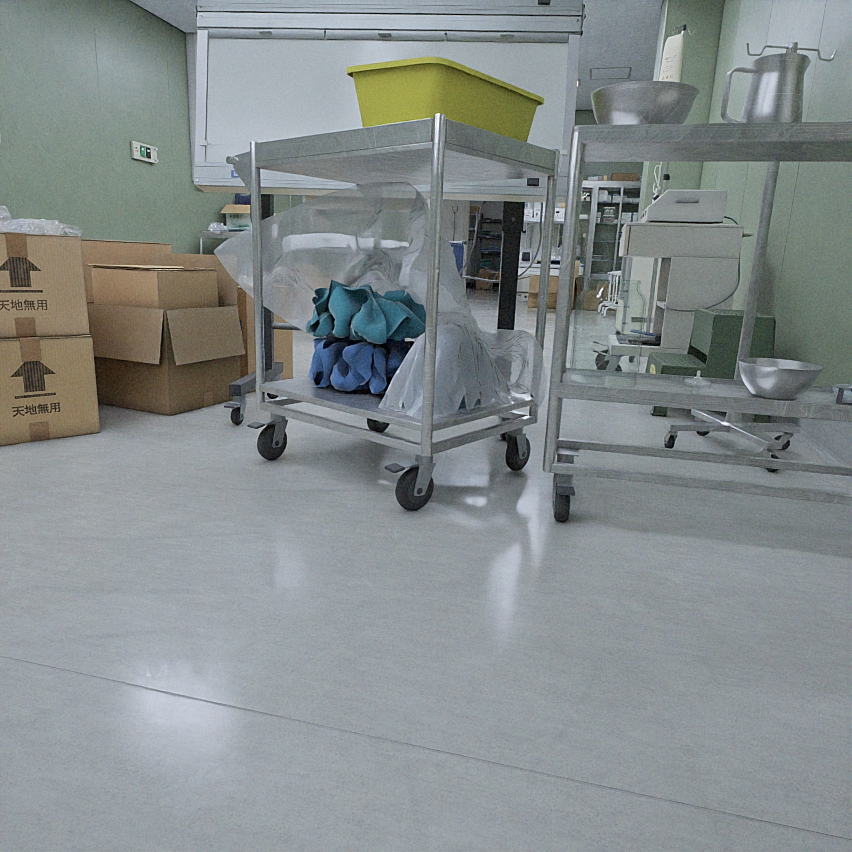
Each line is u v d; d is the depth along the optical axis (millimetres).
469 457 1899
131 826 640
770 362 1429
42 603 1035
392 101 1391
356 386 1669
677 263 2927
